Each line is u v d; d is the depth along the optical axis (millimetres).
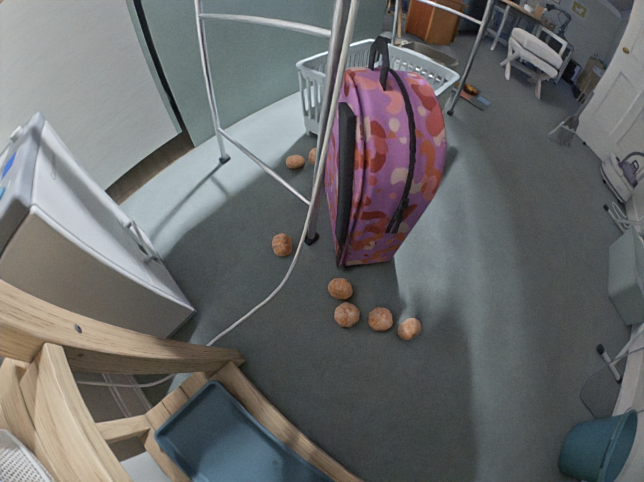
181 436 321
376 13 922
